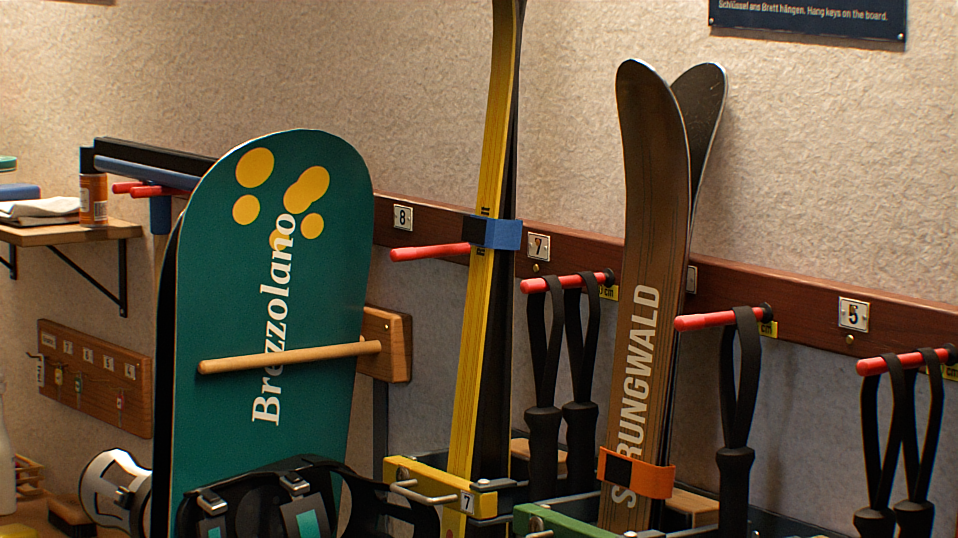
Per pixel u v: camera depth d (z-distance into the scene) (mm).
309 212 3003
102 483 3143
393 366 3059
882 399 2360
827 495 2440
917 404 2319
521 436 2877
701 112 2498
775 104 2453
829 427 2429
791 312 2418
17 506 3970
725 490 2451
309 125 3242
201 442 2959
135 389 3727
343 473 2999
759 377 2433
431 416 3053
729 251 2536
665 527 2565
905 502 2232
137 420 3732
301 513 2905
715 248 2555
